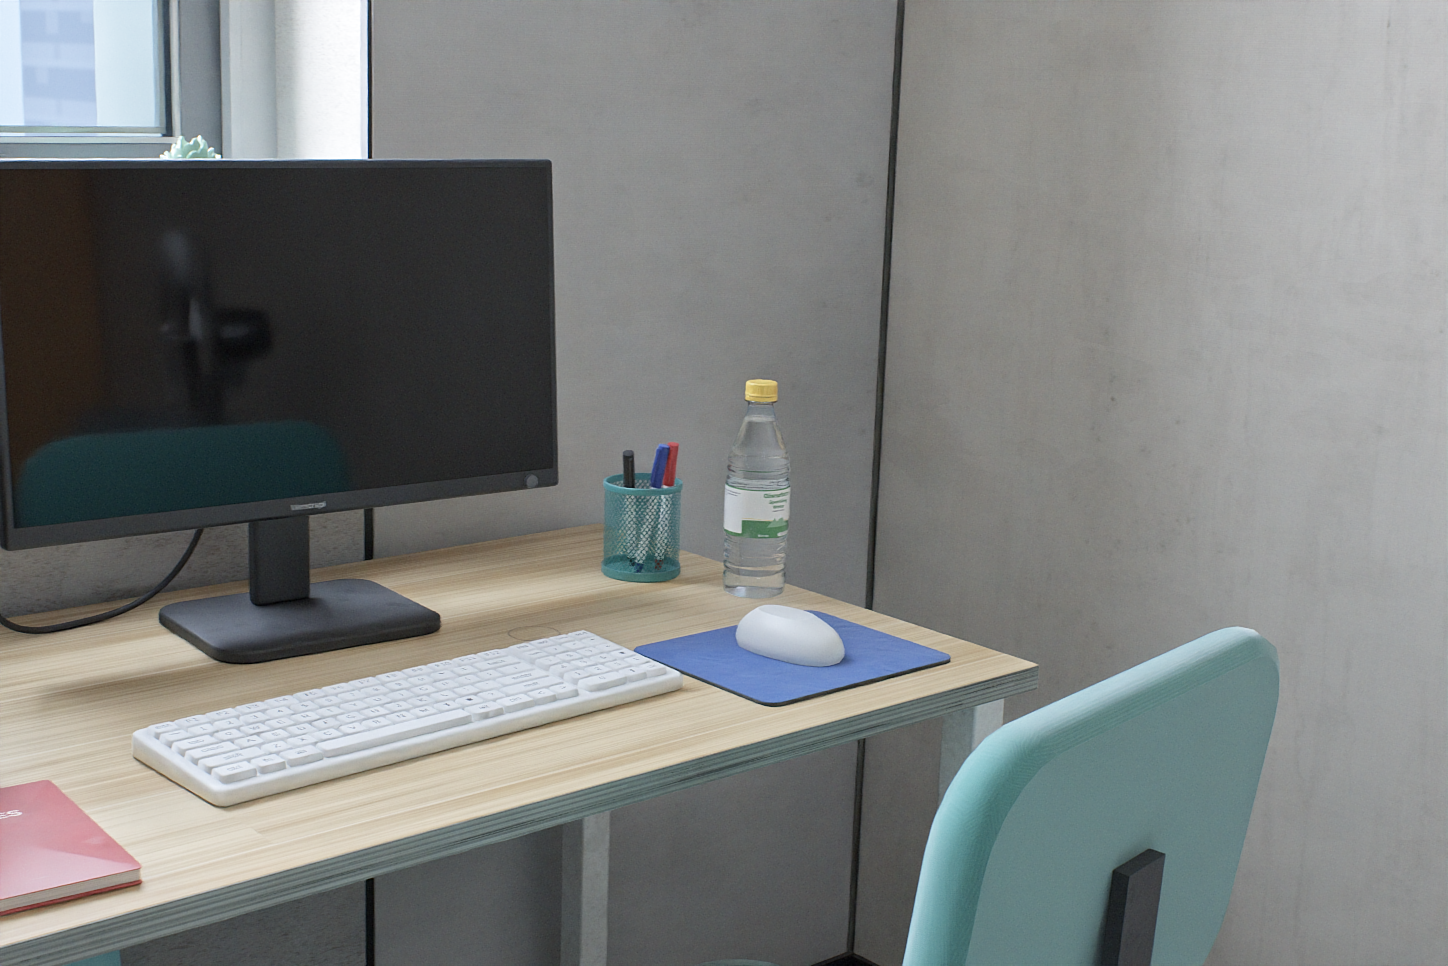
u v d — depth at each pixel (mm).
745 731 1534
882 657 1728
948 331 2404
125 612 1778
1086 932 1239
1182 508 2168
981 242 2347
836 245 2404
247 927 2016
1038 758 1110
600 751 1478
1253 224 2058
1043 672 2349
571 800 1396
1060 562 2310
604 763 1453
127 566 1852
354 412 1755
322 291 1722
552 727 1527
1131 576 2232
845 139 2381
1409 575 1966
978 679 1688
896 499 2505
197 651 1688
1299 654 2074
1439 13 1875
